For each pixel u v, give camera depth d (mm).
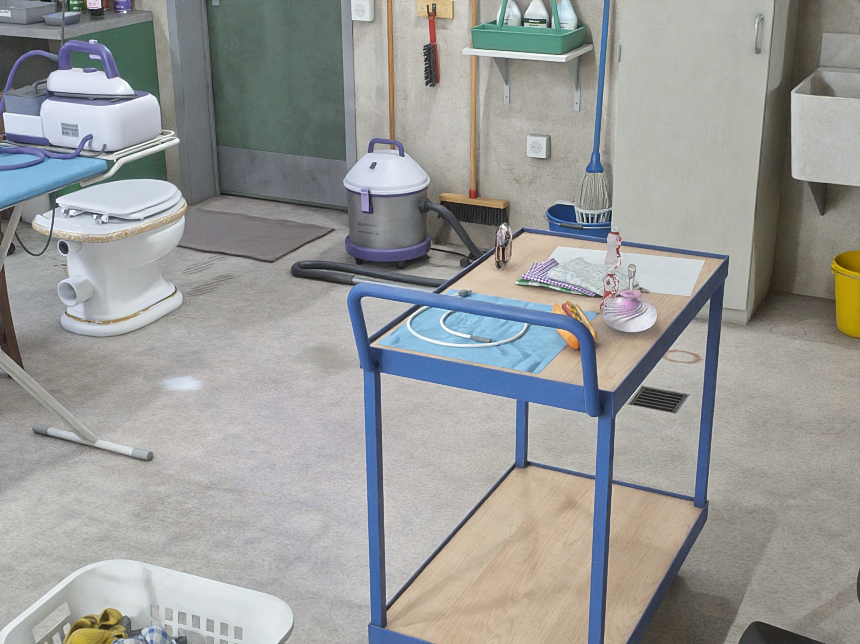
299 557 3160
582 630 2576
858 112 4015
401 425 3842
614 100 4934
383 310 4741
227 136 6080
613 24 4833
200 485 3506
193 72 5889
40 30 5299
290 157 5957
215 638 2612
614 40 4853
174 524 3313
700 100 4323
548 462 3614
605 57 4804
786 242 4821
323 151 5864
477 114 5218
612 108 4949
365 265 5220
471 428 3819
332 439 3759
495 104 5166
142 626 2683
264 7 5743
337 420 3877
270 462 3628
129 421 3882
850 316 4427
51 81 3406
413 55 5257
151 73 5834
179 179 6035
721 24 4205
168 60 5826
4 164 3249
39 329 4591
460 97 5226
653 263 2792
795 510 3354
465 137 5279
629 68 4396
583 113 5010
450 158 5344
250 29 5816
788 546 3189
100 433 3808
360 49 5359
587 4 4852
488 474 3551
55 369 4255
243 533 3268
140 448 3715
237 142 6066
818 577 3059
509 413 3913
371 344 2376
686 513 3004
